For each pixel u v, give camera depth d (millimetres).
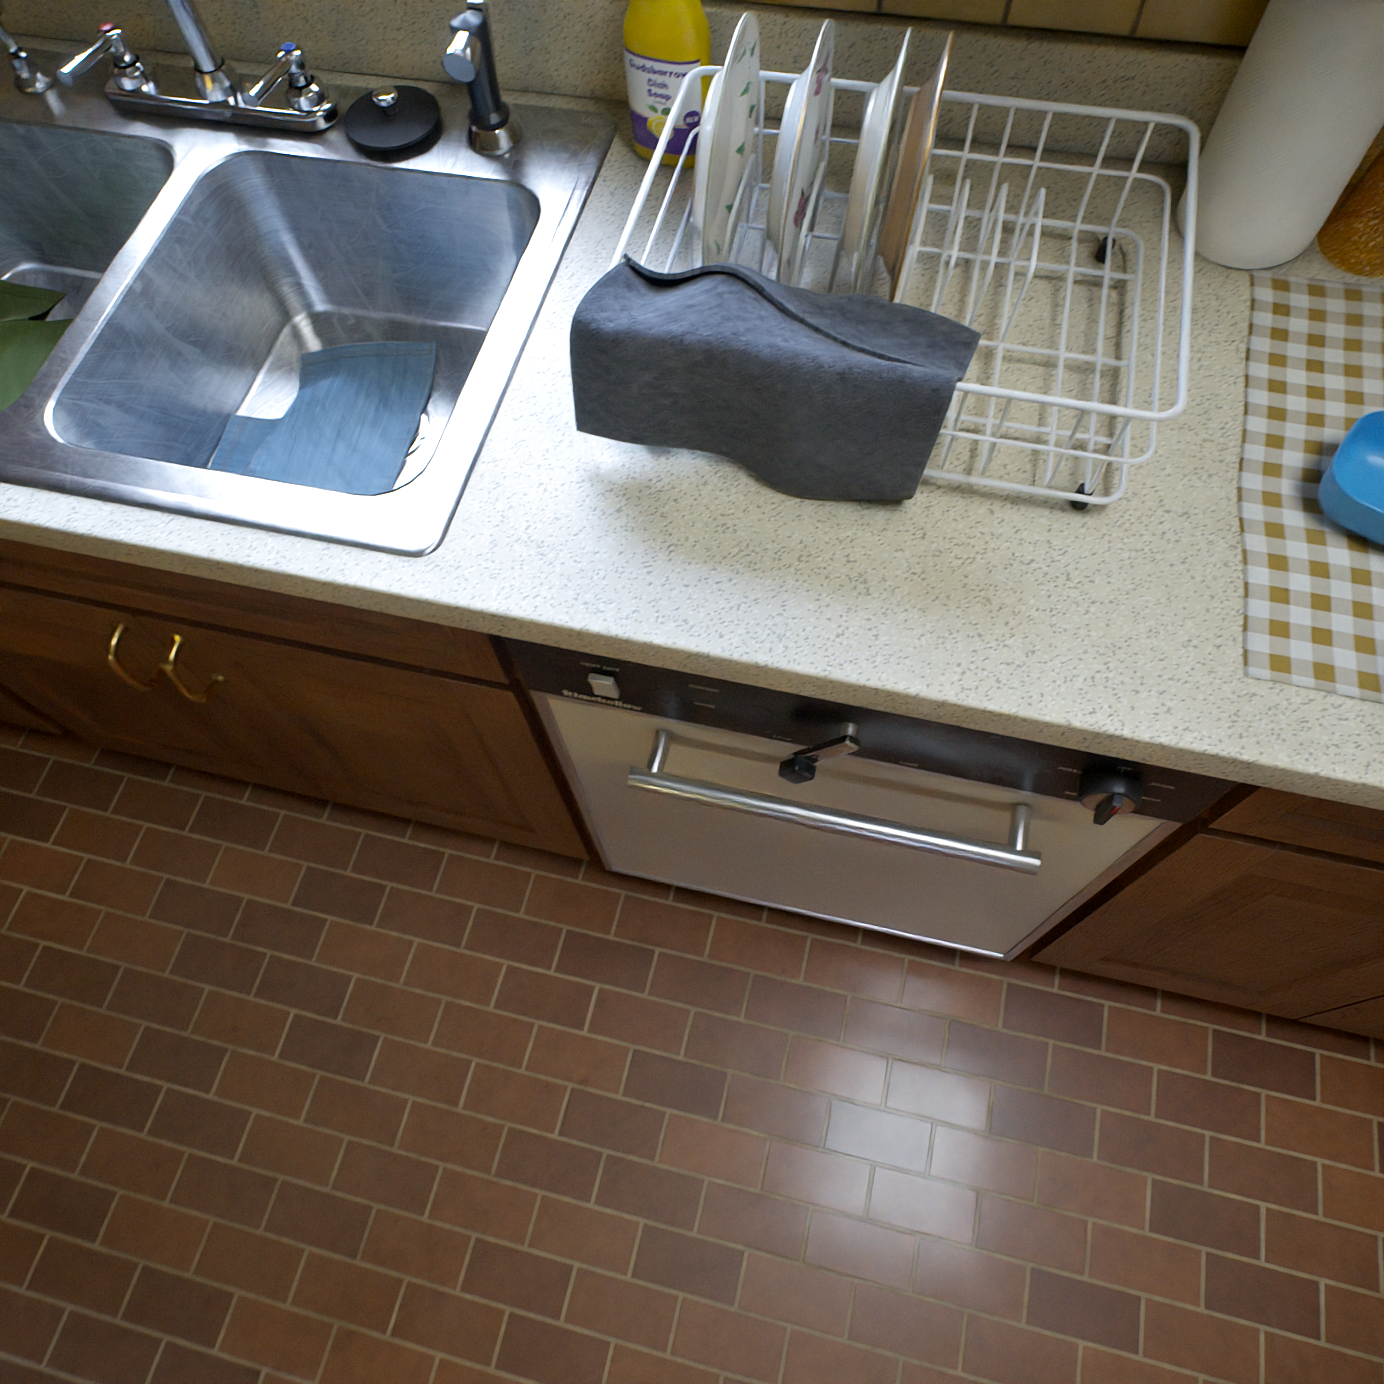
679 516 792
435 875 1628
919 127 700
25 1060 1533
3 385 1149
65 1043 1541
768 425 737
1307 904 984
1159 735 694
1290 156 782
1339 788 687
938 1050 1475
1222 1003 1482
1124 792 782
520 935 1579
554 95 1028
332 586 789
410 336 1152
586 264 919
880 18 894
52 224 1169
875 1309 1338
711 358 701
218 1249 1408
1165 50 855
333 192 1031
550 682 903
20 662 1316
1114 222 865
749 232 926
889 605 748
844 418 708
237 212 1049
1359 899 954
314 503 813
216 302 1051
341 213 1052
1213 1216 1365
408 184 1000
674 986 1534
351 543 794
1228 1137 1405
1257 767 688
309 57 1055
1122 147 933
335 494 816
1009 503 782
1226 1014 1475
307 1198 1431
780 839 1170
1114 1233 1362
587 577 772
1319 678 704
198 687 1221
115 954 1598
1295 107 754
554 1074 1488
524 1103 1472
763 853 1235
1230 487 779
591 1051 1499
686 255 917
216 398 1077
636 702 896
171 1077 1512
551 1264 1380
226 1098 1495
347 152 1002
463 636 898
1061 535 767
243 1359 1349
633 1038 1504
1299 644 716
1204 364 833
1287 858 895
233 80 1010
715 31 929
